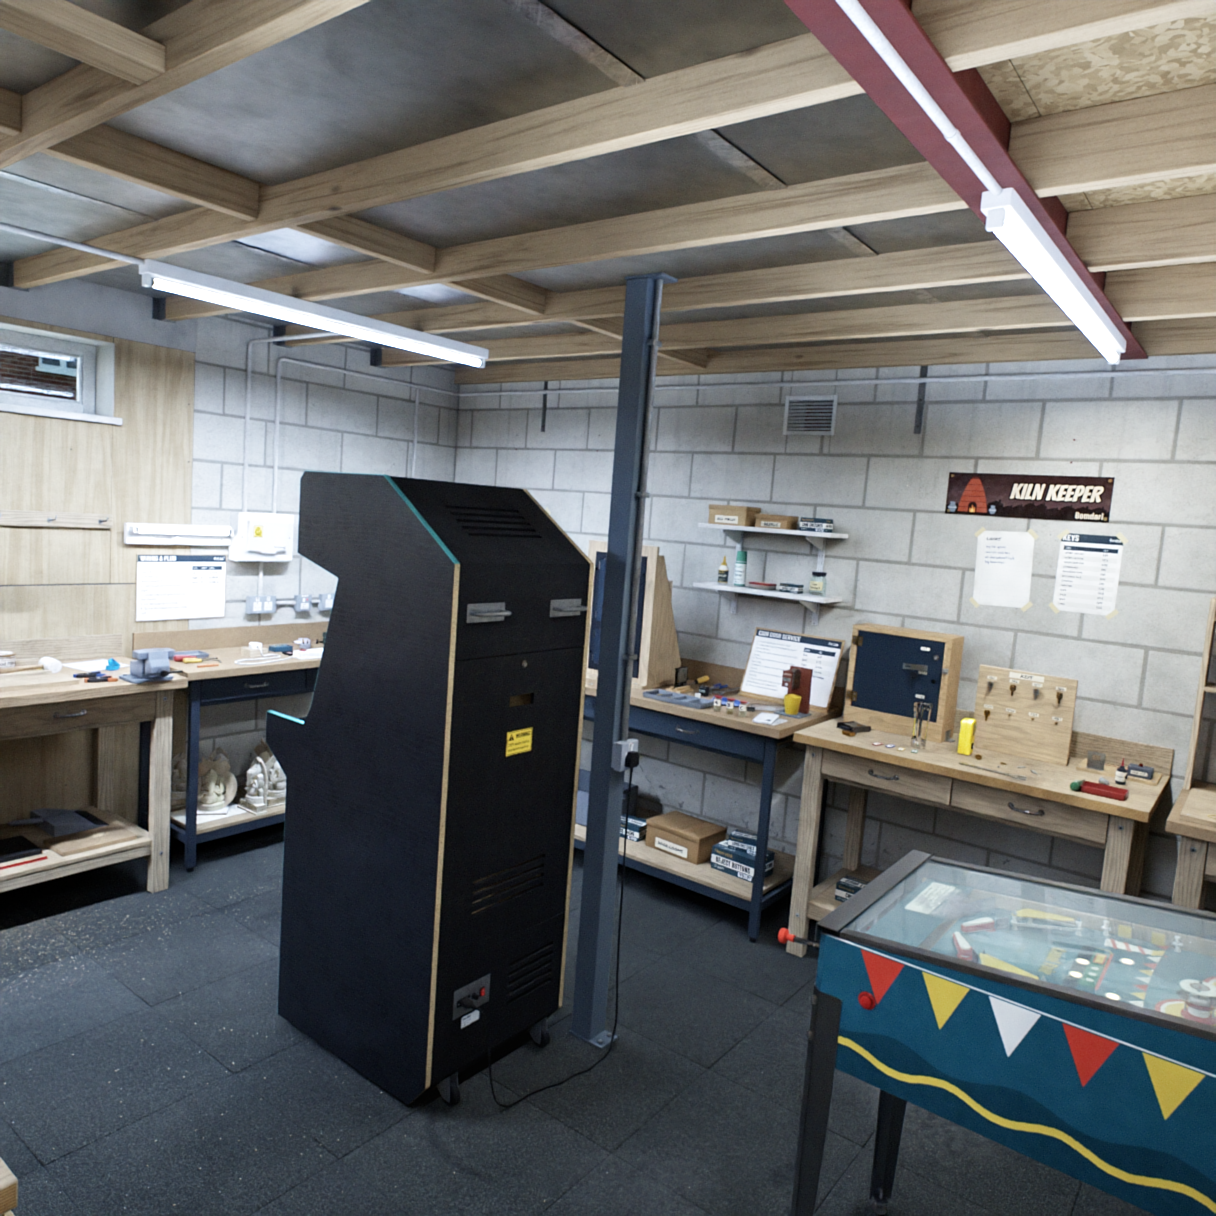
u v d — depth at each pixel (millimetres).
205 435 4195
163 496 4074
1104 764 3271
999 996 1537
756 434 4195
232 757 4506
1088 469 3358
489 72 1663
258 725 4599
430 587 2331
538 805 2656
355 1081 2594
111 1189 2135
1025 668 3517
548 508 5002
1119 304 2727
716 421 4325
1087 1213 2290
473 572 2328
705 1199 2242
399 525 2398
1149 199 2160
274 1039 2763
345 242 2598
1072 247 2101
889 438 3812
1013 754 3367
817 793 3472
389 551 2427
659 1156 2381
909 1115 2625
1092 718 3380
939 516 3697
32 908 3477
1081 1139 1467
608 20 1457
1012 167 1666
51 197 2609
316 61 1670
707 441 4360
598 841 2812
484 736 2435
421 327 3783
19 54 1727
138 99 1673
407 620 2392
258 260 3157
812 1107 1757
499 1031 2640
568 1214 2162
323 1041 2700
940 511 3695
